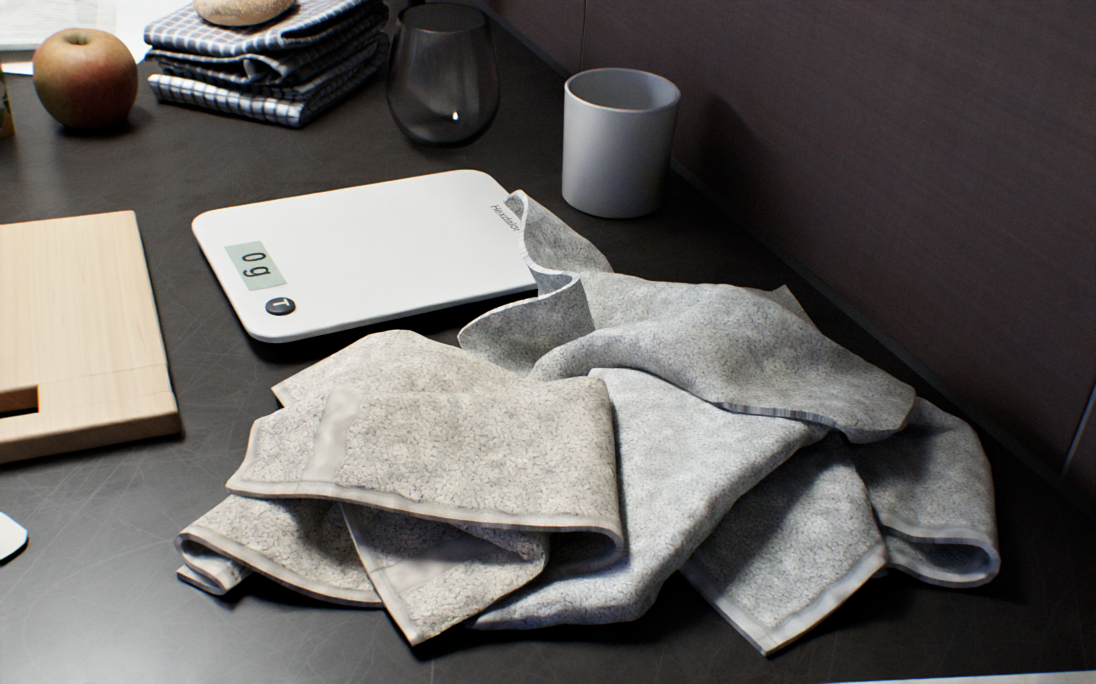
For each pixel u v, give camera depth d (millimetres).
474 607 512
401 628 508
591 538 549
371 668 501
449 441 560
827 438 606
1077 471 619
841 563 543
